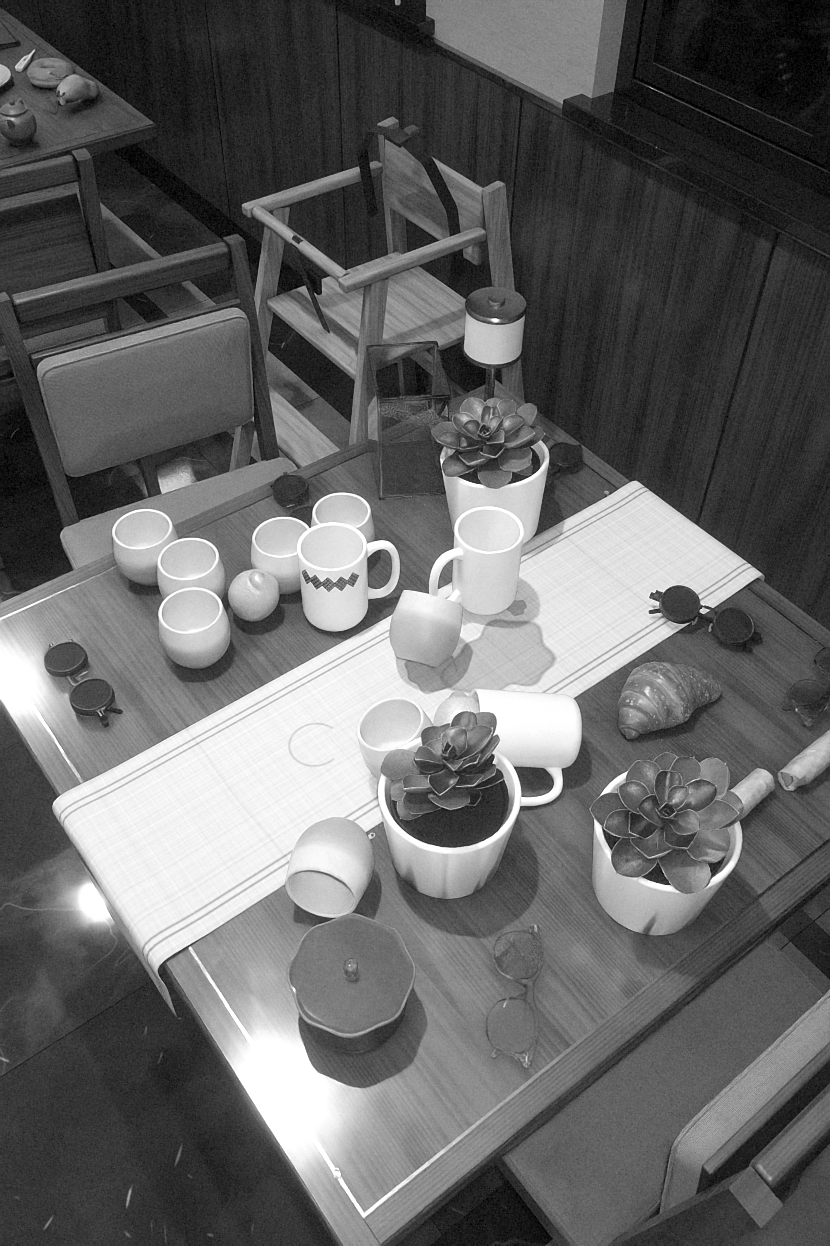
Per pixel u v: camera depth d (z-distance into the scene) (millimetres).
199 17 3006
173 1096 1731
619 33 1951
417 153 2079
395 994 1006
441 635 1285
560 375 2417
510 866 1171
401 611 1298
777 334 1883
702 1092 1282
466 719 1121
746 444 2056
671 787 1042
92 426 1828
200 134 3313
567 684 1338
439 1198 954
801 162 1777
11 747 2176
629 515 1546
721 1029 1331
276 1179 1652
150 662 1354
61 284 1702
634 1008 1068
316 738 1279
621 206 2045
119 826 1194
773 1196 843
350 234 2869
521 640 1386
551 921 1129
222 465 2767
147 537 1461
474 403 1428
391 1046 1040
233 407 1957
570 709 1210
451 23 2220
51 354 1726
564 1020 1059
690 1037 1323
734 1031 1330
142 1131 1695
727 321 1960
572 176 2114
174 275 1773
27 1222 1608
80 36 3714
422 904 1140
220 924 1120
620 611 1422
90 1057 1770
